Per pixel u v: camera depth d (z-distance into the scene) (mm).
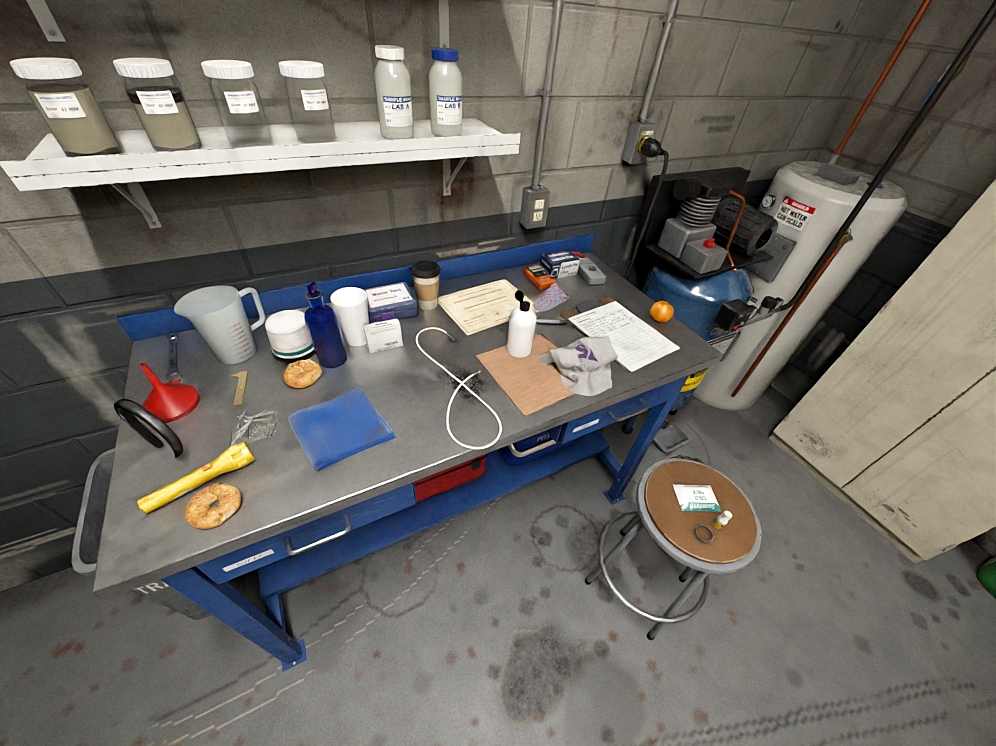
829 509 1895
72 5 675
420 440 900
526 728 1244
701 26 1234
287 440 872
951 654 1486
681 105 1391
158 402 866
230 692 1246
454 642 1392
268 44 820
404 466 849
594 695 1317
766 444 2152
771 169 1854
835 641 1489
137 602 1397
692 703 1322
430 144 860
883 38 1637
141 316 1020
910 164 1675
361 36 880
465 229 1315
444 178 1169
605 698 1314
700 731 1271
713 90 1413
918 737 1300
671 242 1518
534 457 1701
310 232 1097
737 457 2074
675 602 1266
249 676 1278
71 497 1276
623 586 1571
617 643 1430
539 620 1463
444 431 924
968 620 1578
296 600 1444
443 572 1555
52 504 1260
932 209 1654
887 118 1697
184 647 1317
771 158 1803
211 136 814
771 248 1729
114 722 1173
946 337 1423
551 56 1067
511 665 1358
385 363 1068
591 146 1332
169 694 1229
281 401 948
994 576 1638
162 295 1027
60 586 1410
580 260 1501
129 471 790
